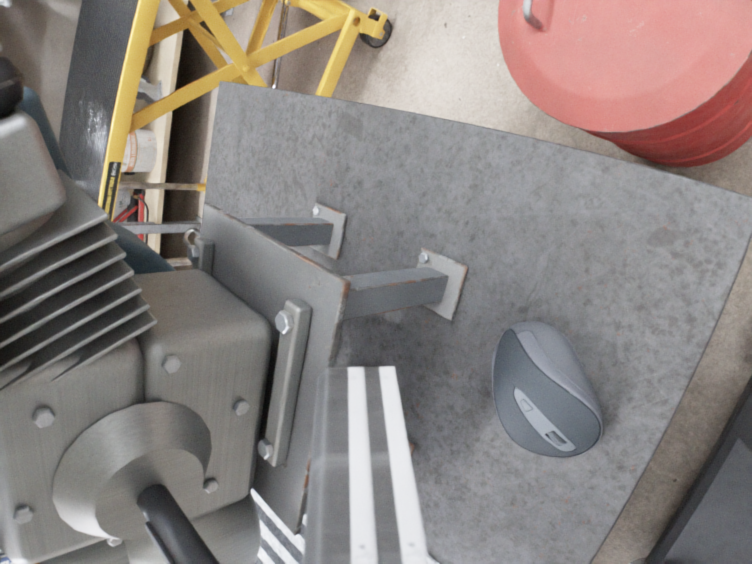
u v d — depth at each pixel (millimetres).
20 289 197
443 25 1060
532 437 305
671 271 264
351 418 78
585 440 293
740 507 572
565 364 294
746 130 606
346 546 55
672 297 264
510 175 331
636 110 444
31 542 225
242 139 565
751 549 559
